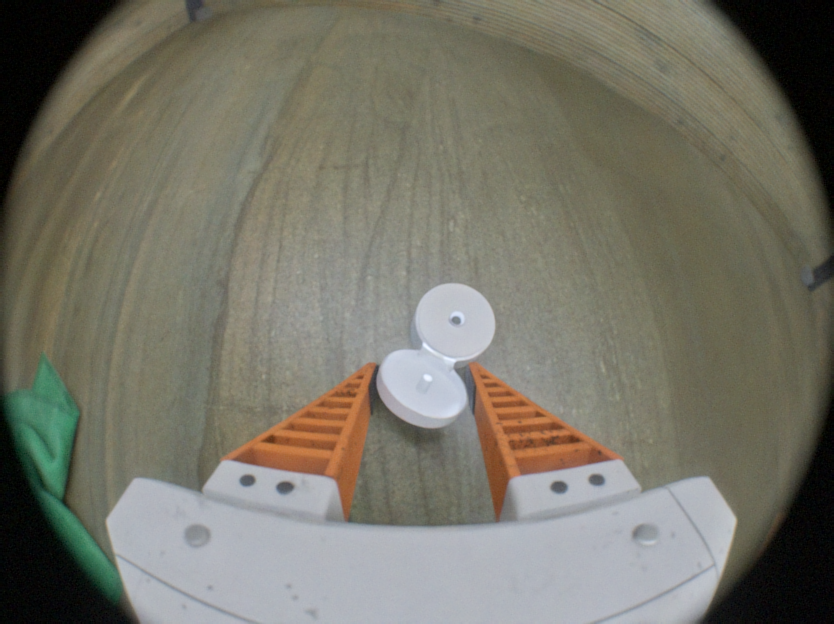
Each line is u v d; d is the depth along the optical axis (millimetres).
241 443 146
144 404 143
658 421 170
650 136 300
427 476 151
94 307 158
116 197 194
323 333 173
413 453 155
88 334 150
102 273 168
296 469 80
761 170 257
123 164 209
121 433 133
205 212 194
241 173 209
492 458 89
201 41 320
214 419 148
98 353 147
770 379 193
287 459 79
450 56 301
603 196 236
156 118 236
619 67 300
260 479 66
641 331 193
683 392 180
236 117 234
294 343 169
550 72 319
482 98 268
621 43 264
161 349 157
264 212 198
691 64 221
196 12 357
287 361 165
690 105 275
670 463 159
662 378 182
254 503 59
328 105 244
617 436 165
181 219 191
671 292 210
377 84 262
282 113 238
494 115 259
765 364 199
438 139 237
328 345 171
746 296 227
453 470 153
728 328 207
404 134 235
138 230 184
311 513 58
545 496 61
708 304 212
